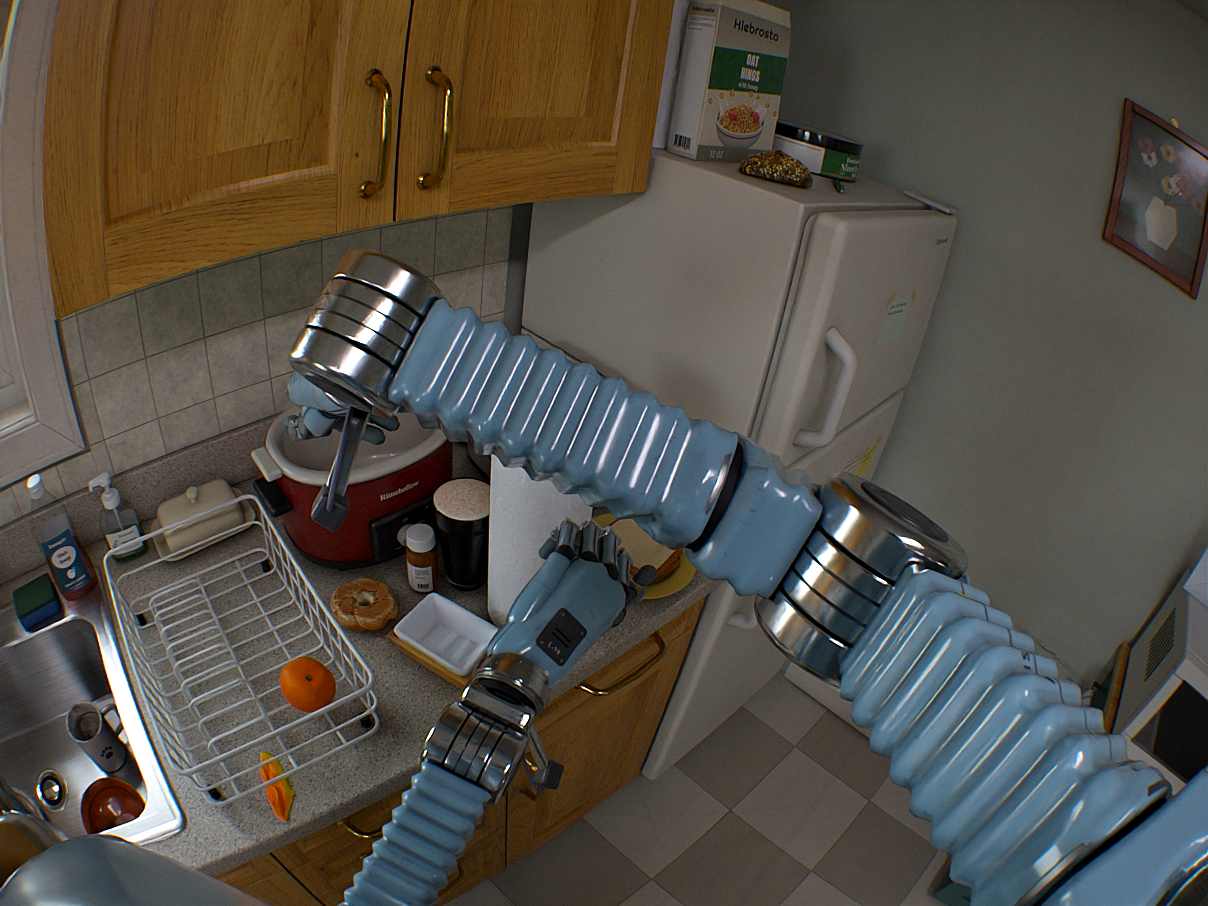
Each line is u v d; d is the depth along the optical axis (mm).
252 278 875
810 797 1564
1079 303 1007
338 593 828
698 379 1000
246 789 578
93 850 63
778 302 852
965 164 1100
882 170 1254
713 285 922
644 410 317
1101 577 1098
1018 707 175
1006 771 163
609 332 1110
